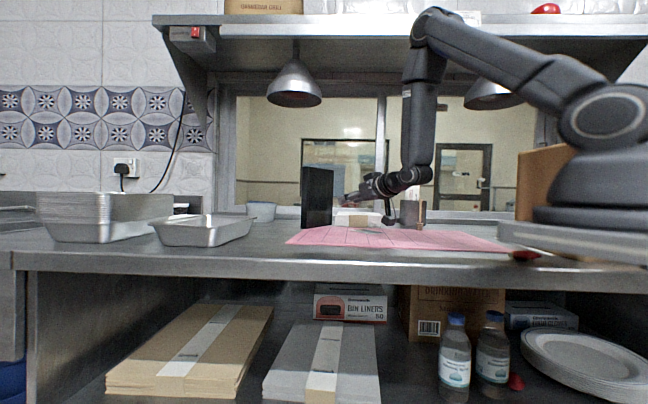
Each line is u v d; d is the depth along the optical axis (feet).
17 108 3.608
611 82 2.766
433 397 1.905
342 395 1.807
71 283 1.806
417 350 2.476
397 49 2.813
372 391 1.815
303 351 2.251
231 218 2.266
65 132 3.589
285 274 1.435
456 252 1.712
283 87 2.607
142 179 3.562
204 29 2.490
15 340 1.553
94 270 1.477
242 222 1.915
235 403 1.807
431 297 2.590
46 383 1.672
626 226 0.850
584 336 2.471
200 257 1.455
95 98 3.561
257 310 2.905
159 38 3.508
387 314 3.200
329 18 2.428
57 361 1.734
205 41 2.504
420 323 2.601
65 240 1.693
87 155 3.585
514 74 1.154
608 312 2.793
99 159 3.579
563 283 1.378
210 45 2.596
